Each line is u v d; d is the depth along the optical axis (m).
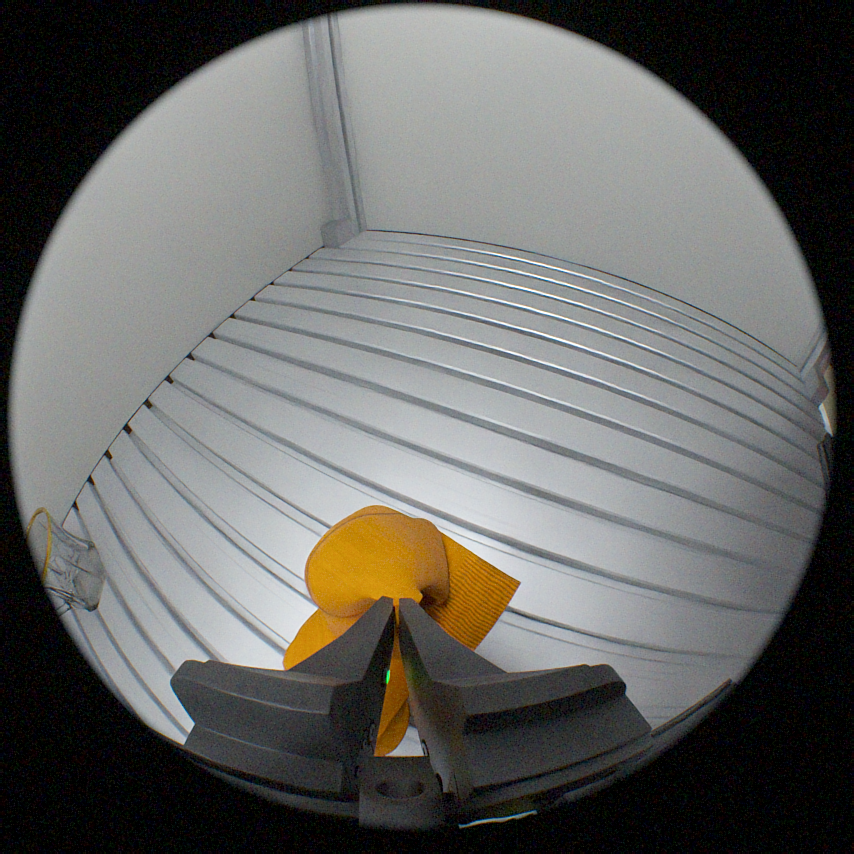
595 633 0.148
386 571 0.111
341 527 0.138
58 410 0.185
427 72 0.264
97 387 0.232
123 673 0.116
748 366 0.272
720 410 0.236
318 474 0.230
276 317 0.365
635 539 0.180
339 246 0.484
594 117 0.236
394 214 0.481
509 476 0.220
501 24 0.165
